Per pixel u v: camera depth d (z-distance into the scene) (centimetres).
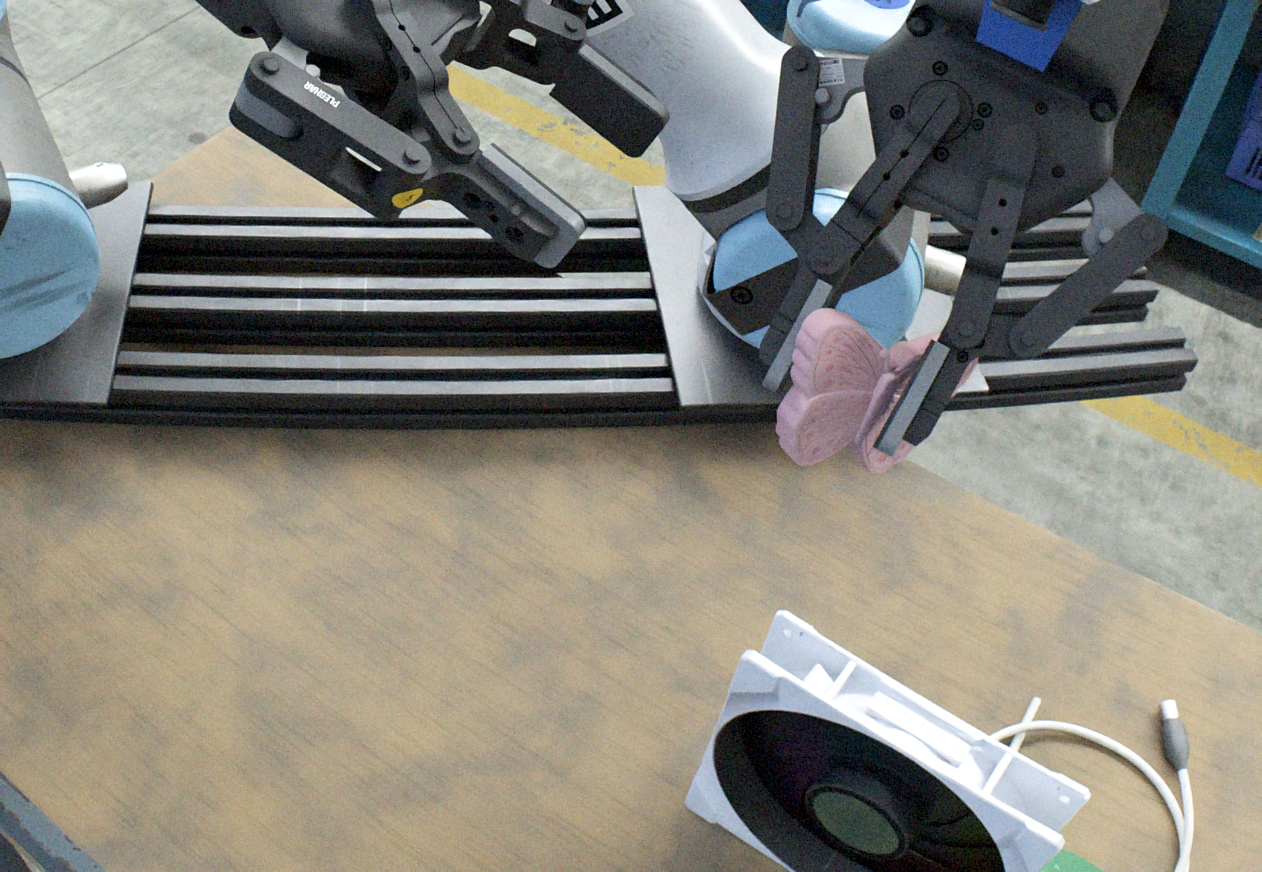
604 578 62.6
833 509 66.5
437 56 39.0
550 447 69.5
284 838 50.1
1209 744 53.4
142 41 267.3
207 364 69.1
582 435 70.3
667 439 70.3
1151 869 48.0
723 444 70.1
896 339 53.4
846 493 67.4
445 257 79.8
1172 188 209.7
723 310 55.8
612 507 66.3
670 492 67.2
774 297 54.4
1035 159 37.6
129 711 54.6
